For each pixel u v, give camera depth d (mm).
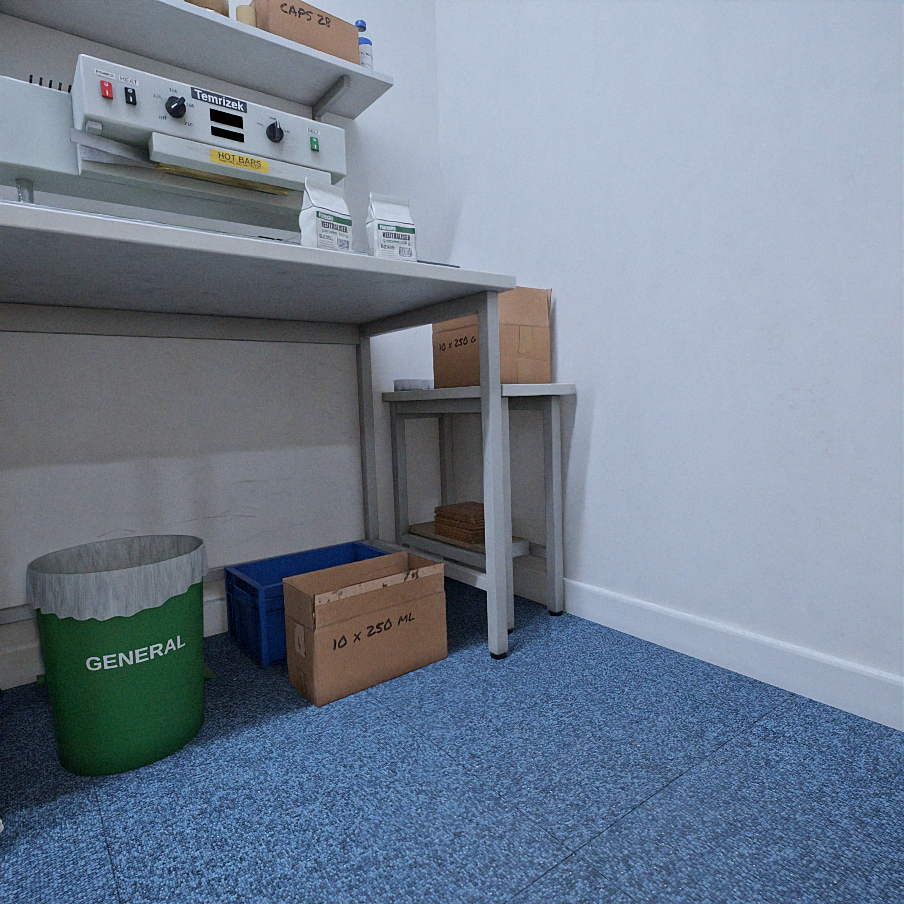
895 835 828
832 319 1118
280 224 1416
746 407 1258
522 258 1752
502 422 1510
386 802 922
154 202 1245
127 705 1015
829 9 1088
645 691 1236
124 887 782
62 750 1035
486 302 1334
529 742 1067
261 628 1381
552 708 1180
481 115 1847
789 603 1221
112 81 1004
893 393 1052
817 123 1115
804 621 1200
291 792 954
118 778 1012
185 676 1089
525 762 1009
